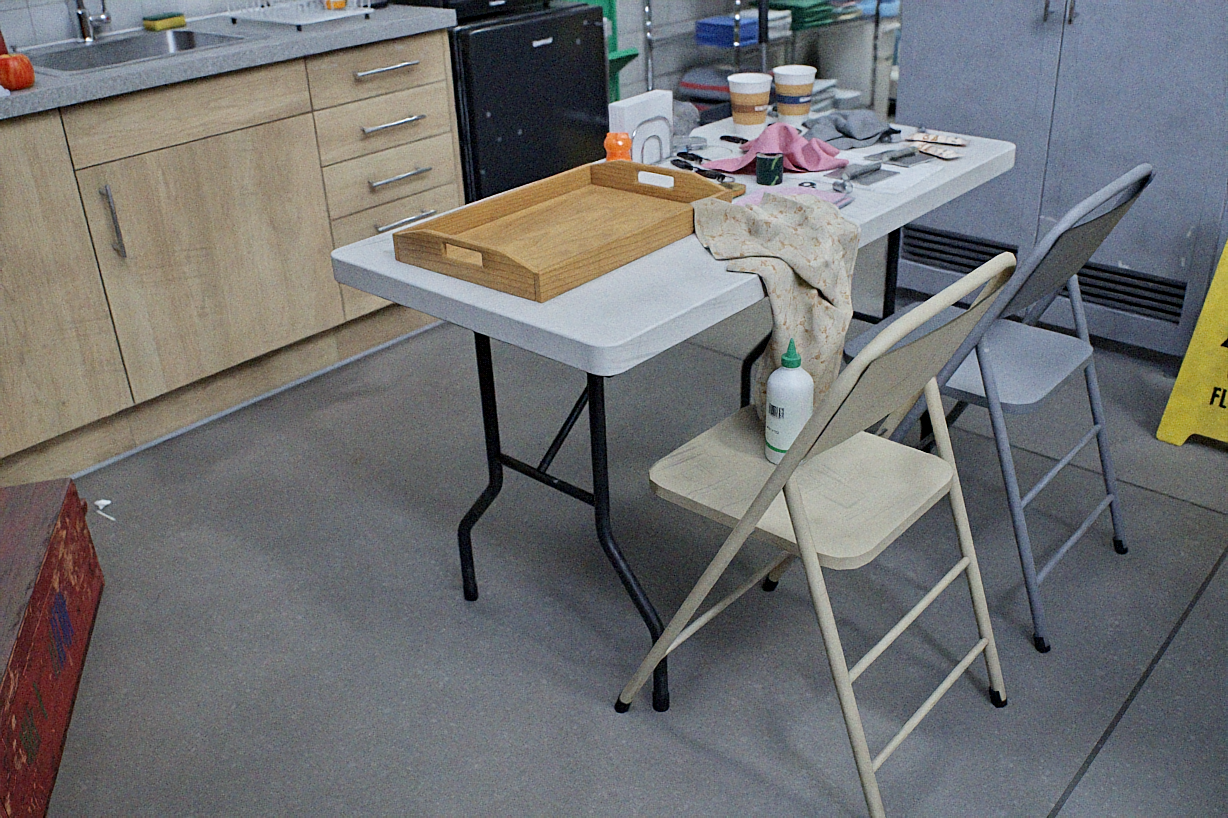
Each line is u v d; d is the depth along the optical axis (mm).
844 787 1696
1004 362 1993
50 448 2565
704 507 1620
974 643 1978
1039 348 2039
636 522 2372
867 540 1515
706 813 1663
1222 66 2491
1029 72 2800
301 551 2324
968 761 1730
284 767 1778
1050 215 2905
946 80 2960
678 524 2359
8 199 2276
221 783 1750
